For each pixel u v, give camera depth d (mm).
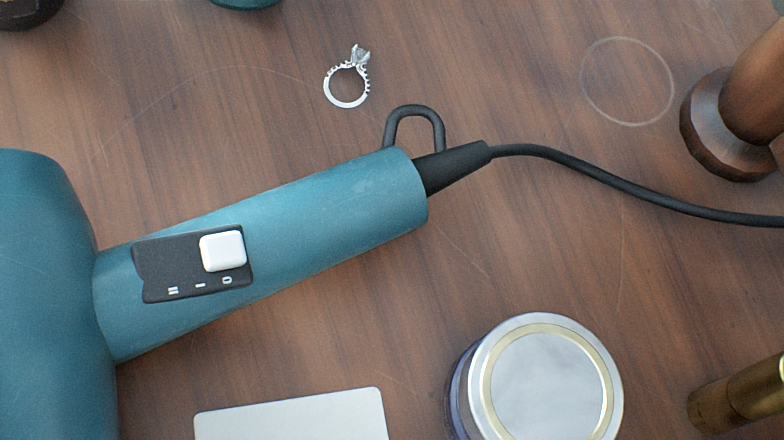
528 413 387
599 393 395
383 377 423
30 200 349
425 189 415
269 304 425
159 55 457
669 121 492
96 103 443
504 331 397
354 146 458
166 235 377
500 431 382
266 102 458
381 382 422
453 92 477
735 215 464
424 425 419
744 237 477
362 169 402
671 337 452
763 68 435
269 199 390
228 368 413
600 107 488
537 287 450
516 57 490
